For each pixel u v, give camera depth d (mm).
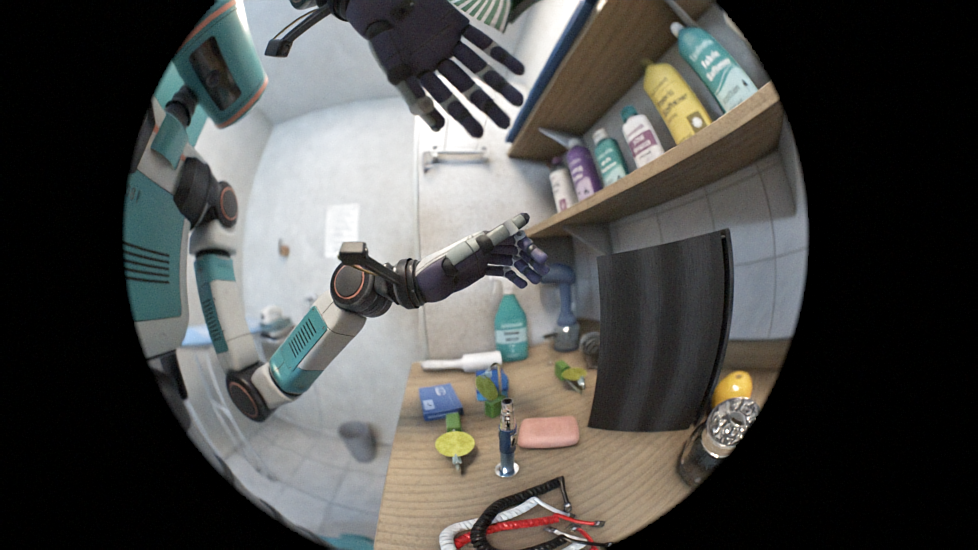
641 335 158
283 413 598
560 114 466
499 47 111
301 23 54
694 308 109
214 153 436
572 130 535
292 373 148
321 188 994
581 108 428
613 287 199
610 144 329
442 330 564
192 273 308
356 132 1098
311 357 167
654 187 218
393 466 128
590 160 426
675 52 116
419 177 648
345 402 760
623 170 313
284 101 844
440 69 133
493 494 84
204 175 98
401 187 1070
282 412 598
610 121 423
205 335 208
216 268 137
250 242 831
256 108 715
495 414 258
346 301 196
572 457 119
